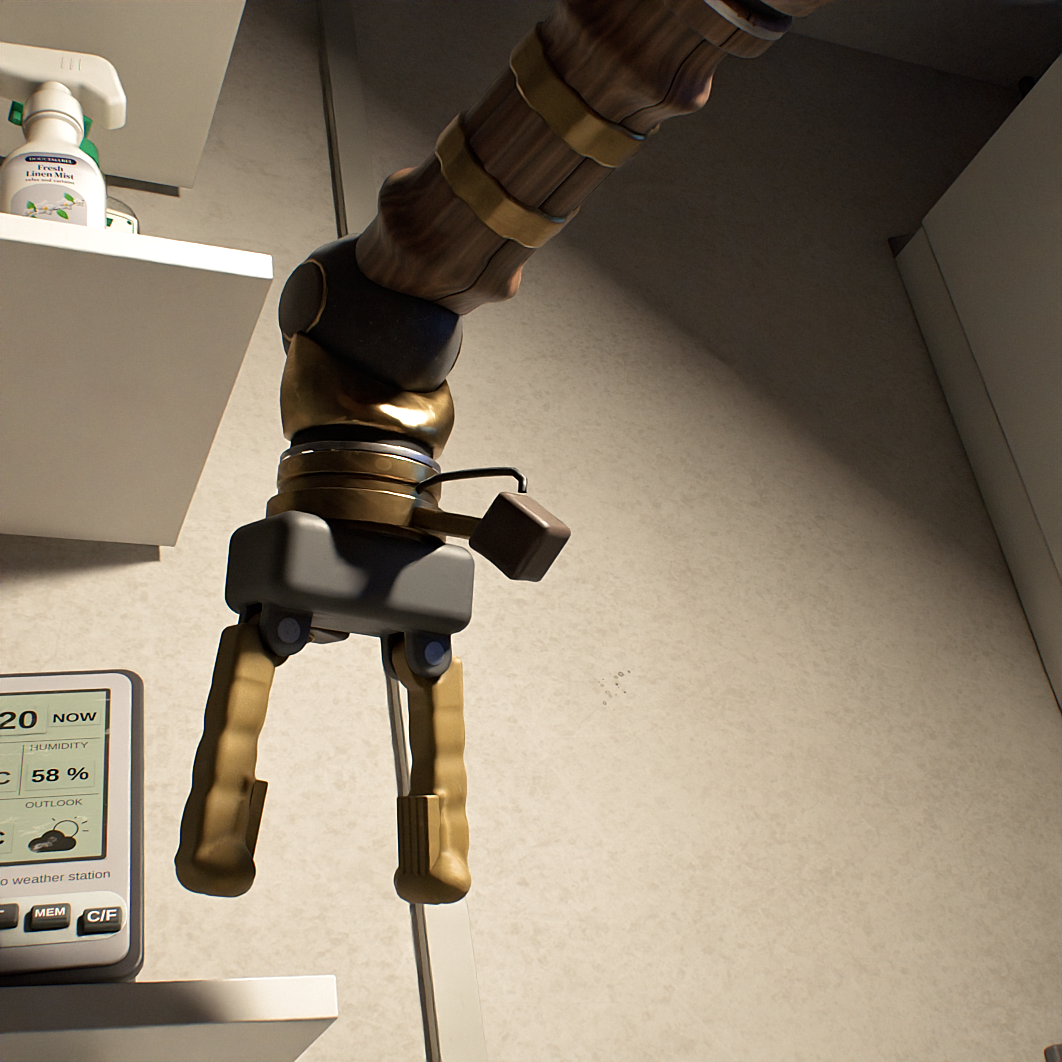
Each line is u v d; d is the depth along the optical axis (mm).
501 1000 952
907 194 1647
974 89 1833
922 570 1323
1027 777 1234
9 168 814
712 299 1418
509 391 1249
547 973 974
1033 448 1340
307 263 567
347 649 1051
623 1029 973
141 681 748
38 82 865
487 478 1188
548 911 999
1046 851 1197
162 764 952
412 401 567
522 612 1128
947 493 1394
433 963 932
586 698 1107
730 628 1199
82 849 653
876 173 1646
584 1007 971
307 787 982
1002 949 1127
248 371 1154
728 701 1157
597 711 1104
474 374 1245
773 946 1051
